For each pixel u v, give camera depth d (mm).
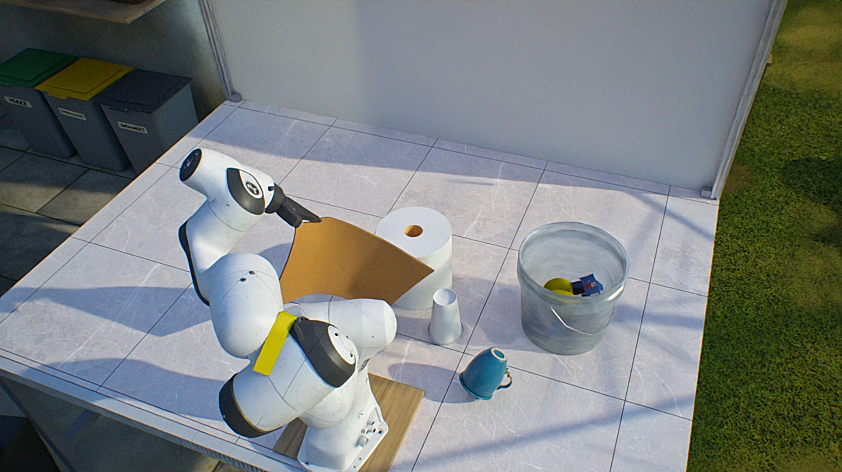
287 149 2395
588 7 1902
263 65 2499
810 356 2644
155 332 1790
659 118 2045
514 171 2263
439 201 2158
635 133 2108
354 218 2108
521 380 1645
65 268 1980
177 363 1712
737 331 2745
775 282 2938
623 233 2022
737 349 2679
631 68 1973
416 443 1527
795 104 3978
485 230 2050
